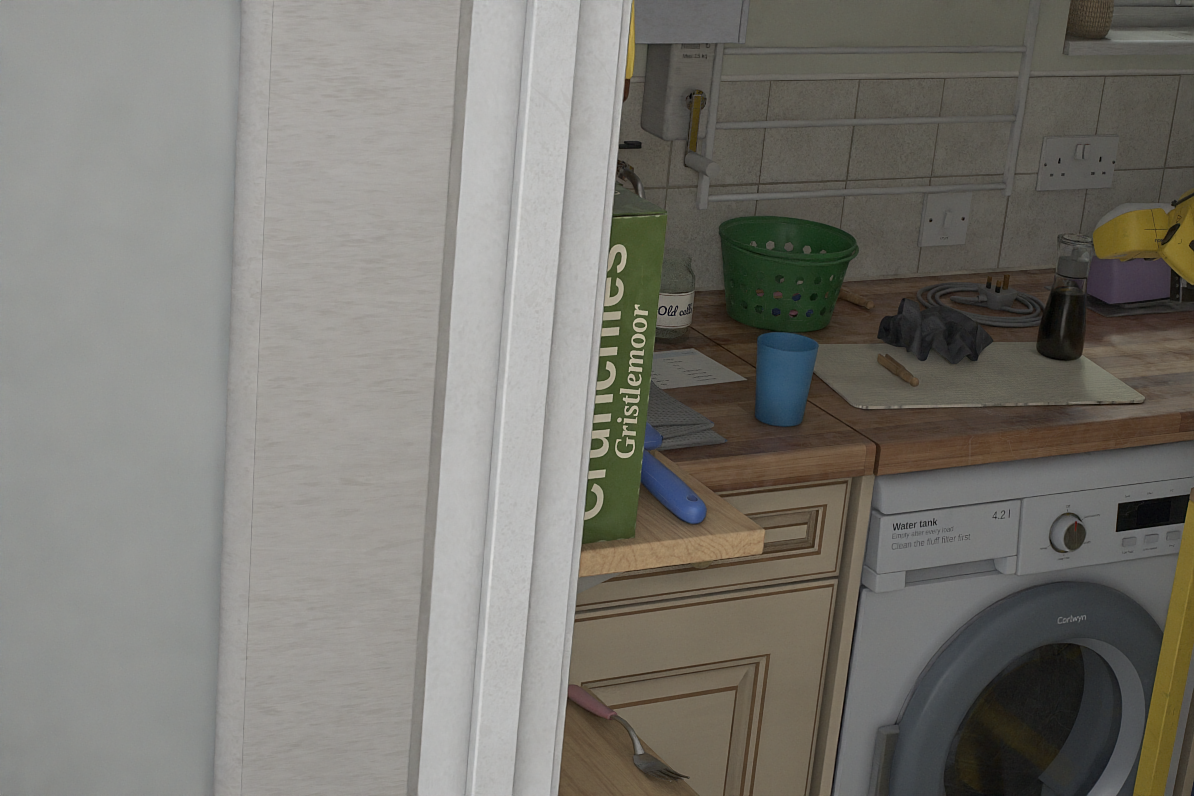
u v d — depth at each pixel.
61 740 1.293
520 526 1.394
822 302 3.100
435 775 1.443
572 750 1.941
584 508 1.436
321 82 1.193
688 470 2.593
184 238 1.219
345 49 1.192
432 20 1.205
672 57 3.030
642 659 2.700
